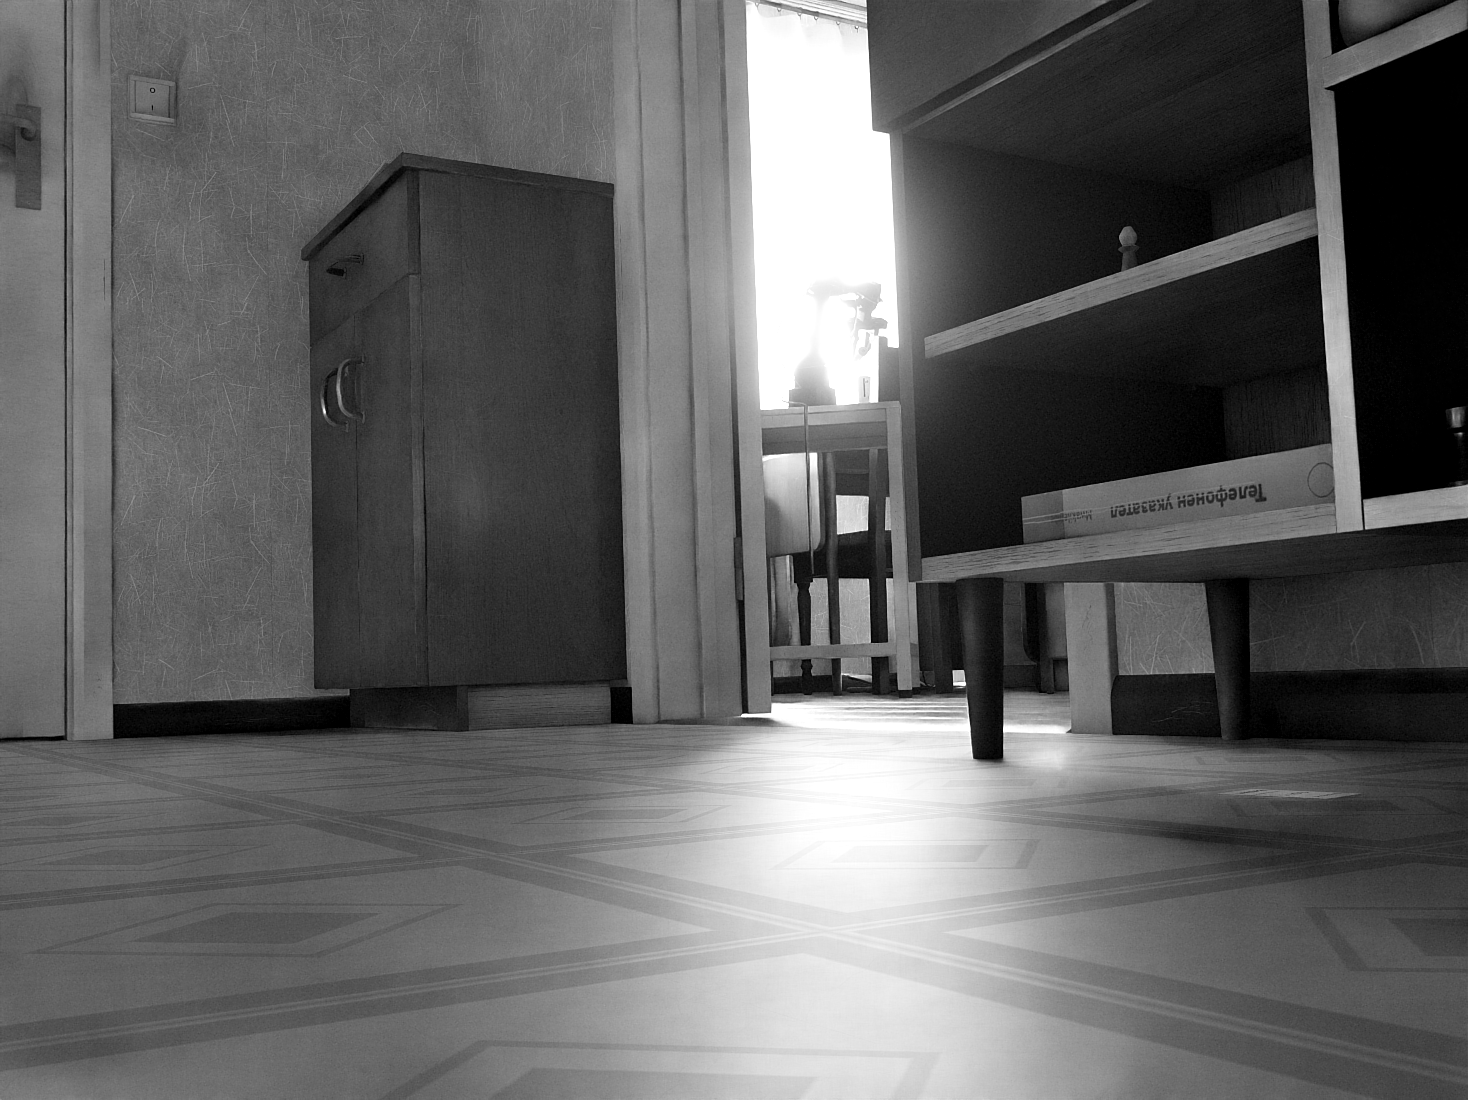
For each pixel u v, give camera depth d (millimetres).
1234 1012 309
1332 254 870
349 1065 291
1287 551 1001
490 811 854
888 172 5806
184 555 2659
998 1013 316
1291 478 972
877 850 607
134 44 2688
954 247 1240
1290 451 972
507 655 2333
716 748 1493
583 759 1375
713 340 2443
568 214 2450
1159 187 1369
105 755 1853
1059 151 1276
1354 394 857
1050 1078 265
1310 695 1294
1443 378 899
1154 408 1342
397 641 2334
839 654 3680
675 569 2372
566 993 351
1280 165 1335
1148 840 609
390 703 2562
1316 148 880
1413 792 775
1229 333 1155
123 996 366
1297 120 1222
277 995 360
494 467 2348
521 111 2834
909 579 1208
